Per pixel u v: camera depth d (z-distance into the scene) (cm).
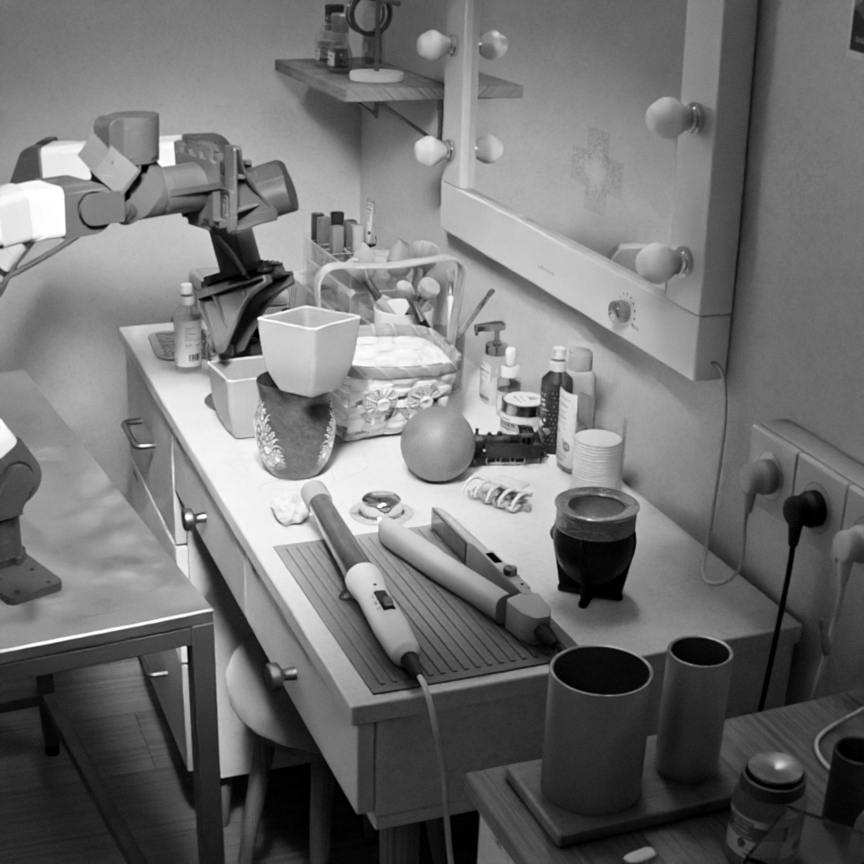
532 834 113.7
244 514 169.2
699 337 157.2
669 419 173.8
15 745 255.3
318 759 191.3
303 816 239.8
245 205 169.3
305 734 187.8
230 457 185.3
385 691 133.2
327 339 166.1
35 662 148.5
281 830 235.9
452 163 216.8
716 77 147.0
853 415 139.5
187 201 163.9
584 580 148.2
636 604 151.0
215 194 165.0
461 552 157.5
